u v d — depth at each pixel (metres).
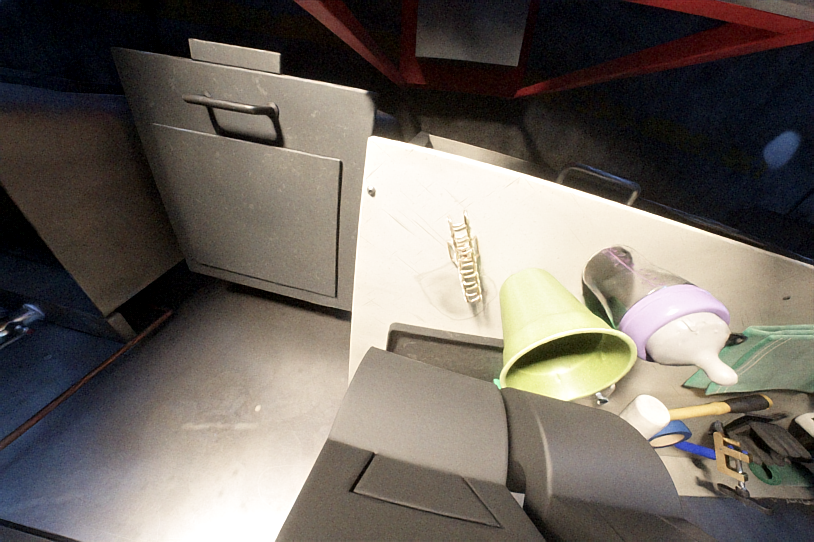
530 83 0.863
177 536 0.321
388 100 0.938
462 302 0.294
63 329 0.526
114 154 0.441
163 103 0.389
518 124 0.946
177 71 0.360
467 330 0.322
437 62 0.710
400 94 0.923
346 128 0.400
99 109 0.409
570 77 0.439
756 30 0.158
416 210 0.234
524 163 0.813
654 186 1.021
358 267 0.277
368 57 0.393
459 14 0.595
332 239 0.515
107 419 0.414
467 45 0.632
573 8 0.725
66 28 0.828
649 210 0.857
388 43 0.830
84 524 0.301
